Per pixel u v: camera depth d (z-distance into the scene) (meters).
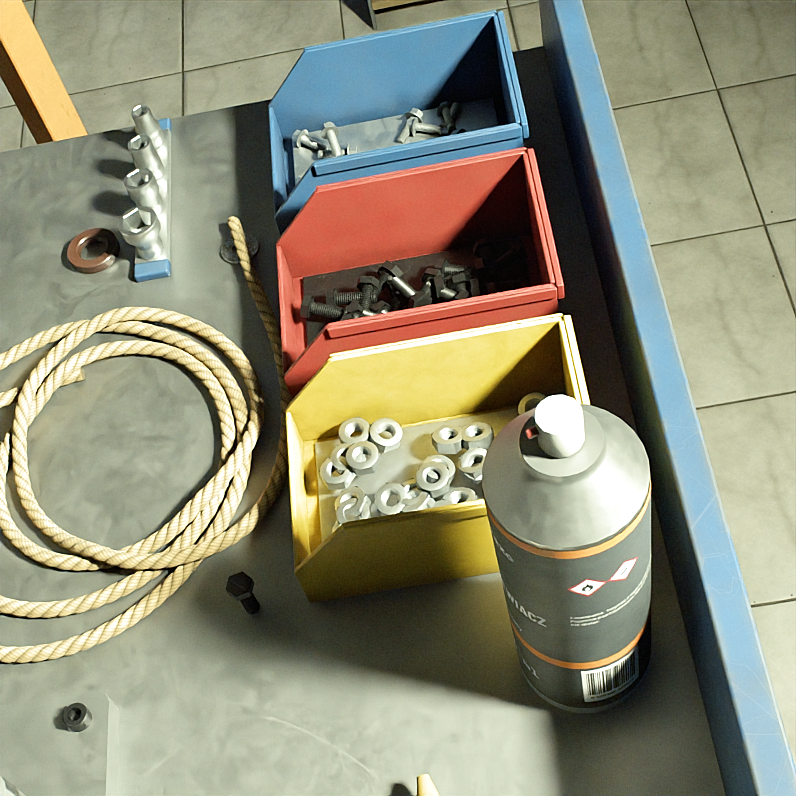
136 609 0.701
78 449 0.779
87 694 0.670
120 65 2.387
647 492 0.499
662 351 0.629
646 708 0.634
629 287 0.654
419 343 0.687
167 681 0.684
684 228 1.954
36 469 0.776
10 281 0.867
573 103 0.759
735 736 0.535
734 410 1.763
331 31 2.343
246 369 0.781
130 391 0.798
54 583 0.729
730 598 0.552
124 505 0.751
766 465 1.708
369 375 0.705
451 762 0.635
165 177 0.890
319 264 0.815
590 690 0.608
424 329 0.713
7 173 0.928
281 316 0.764
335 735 0.652
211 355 0.792
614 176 0.697
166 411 0.784
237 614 0.699
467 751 0.636
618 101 2.125
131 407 0.790
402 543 0.651
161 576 0.720
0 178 0.926
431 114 0.875
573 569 0.504
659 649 0.649
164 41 2.405
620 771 0.619
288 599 0.699
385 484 0.701
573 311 0.776
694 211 1.969
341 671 0.671
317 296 0.806
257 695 0.671
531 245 0.805
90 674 0.694
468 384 0.720
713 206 1.968
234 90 2.296
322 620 0.689
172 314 0.814
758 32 2.161
